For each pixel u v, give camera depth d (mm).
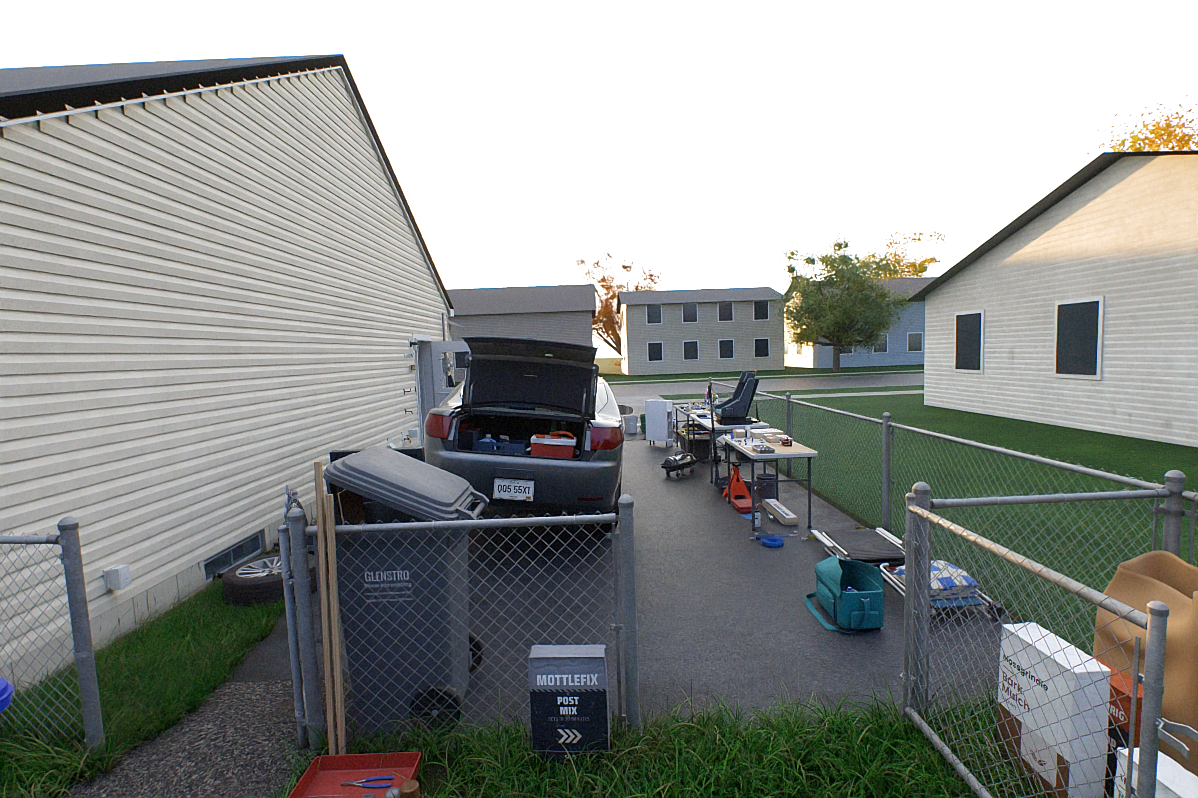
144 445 3913
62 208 3351
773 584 4169
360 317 7717
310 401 6262
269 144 5642
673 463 7808
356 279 7630
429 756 2431
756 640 3379
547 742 2403
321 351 6563
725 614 3727
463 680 2916
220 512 4690
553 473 4515
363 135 8051
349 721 2751
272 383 5529
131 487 3787
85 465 3446
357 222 7732
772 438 5811
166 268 4181
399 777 2362
